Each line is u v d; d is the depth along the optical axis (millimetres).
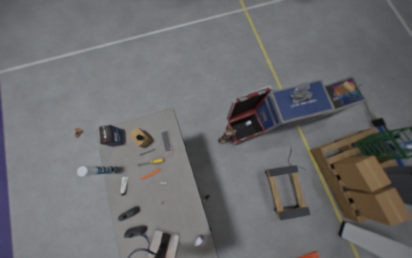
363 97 1290
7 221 1398
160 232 688
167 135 779
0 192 1446
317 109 1142
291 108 1143
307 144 1531
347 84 1233
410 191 1125
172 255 670
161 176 748
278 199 1326
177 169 754
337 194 1382
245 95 1031
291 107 1145
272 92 1167
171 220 710
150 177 747
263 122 1399
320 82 1184
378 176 1139
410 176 1091
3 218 1402
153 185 740
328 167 1371
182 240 694
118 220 663
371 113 1553
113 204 723
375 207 1139
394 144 1124
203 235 698
